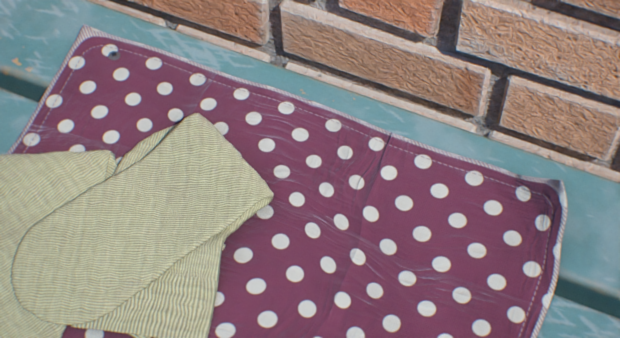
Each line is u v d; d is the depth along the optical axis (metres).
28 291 0.646
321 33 0.885
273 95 0.749
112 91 0.750
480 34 0.803
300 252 0.674
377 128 0.733
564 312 0.652
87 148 0.720
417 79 0.881
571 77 0.799
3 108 0.741
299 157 0.718
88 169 0.698
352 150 0.722
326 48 0.899
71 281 0.648
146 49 0.773
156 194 0.688
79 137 0.726
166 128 0.729
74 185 0.690
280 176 0.709
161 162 0.704
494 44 0.805
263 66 0.767
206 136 0.706
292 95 0.750
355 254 0.673
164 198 0.686
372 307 0.651
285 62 0.951
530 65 0.807
